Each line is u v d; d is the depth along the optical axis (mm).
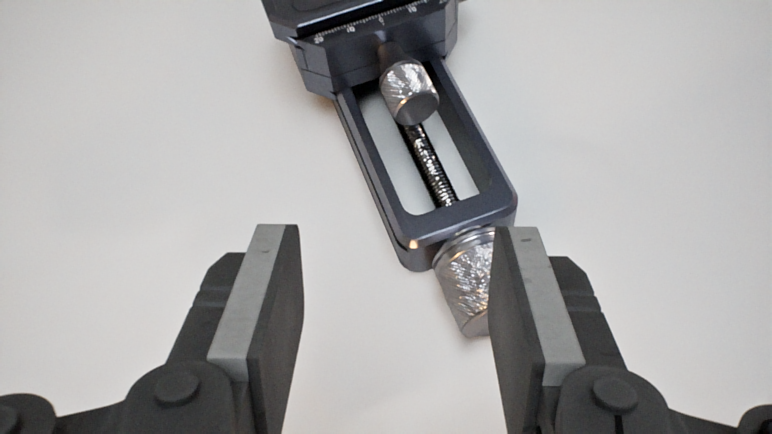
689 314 190
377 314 196
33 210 223
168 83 246
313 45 197
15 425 71
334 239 210
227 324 89
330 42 196
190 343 91
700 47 235
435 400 183
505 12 250
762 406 75
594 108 226
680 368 182
